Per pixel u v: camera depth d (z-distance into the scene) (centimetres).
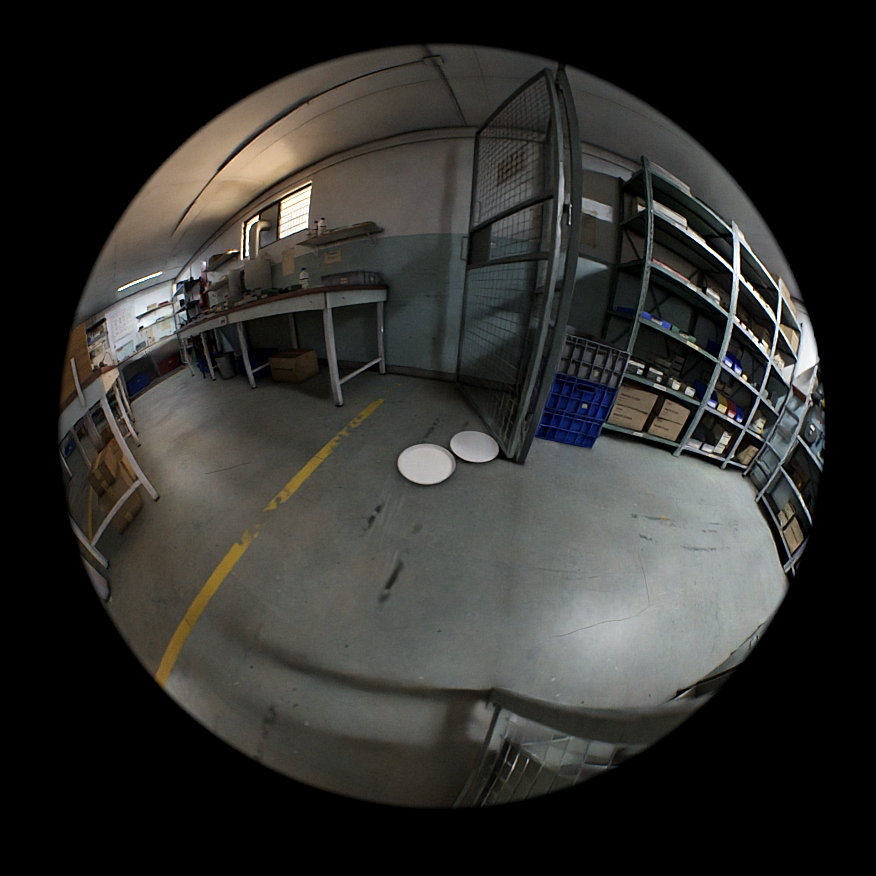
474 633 45.5
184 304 178.3
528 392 86.9
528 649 39.9
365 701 25.3
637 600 44.6
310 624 41.3
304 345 210.2
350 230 120.6
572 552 66.7
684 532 62.8
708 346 82.8
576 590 54.0
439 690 30.7
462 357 176.7
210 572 41.3
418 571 61.9
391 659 37.6
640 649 28.3
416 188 107.1
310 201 118.9
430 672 35.3
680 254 69.6
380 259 146.5
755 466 71.5
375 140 77.8
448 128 66.8
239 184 68.3
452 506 85.2
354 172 100.4
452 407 153.1
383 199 115.7
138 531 31.3
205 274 179.7
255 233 126.6
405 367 194.7
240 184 69.3
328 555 62.1
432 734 18.3
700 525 62.7
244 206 115.2
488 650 40.9
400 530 74.4
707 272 59.4
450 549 69.4
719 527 56.1
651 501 83.6
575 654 35.4
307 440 112.1
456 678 33.9
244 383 177.9
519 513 83.0
